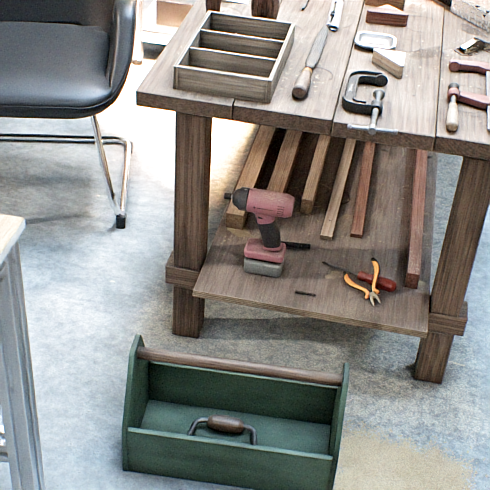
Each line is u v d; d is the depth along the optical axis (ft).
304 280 7.105
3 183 9.351
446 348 7.157
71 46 8.298
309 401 6.798
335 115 5.791
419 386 7.360
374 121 5.625
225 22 6.628
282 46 6.197
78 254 8.474
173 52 6.391
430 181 8.414
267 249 7.015
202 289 6.936
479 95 6.021
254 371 6.186
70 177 9.522
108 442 6.687
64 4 8.803
